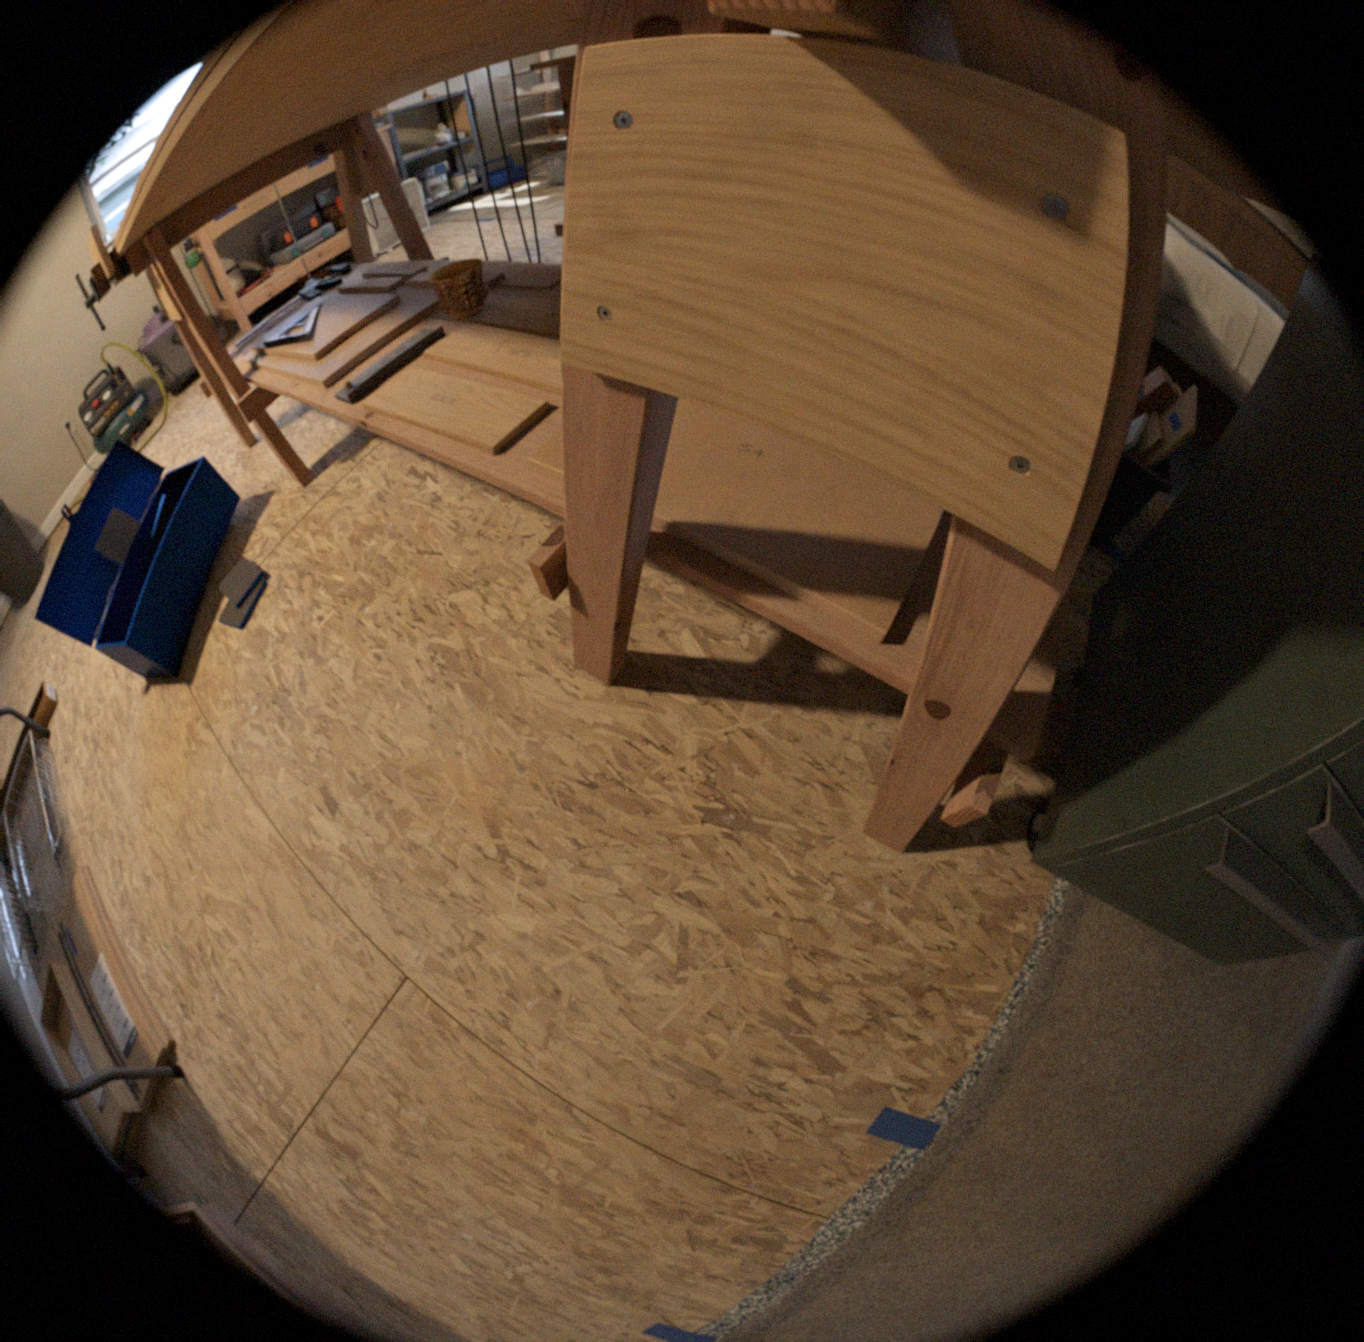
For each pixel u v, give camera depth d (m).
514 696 0.775
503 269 0.872
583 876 0.652
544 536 0.915
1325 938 0.139
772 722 0.741
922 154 0.090
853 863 0.643
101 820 0.654
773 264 0.155
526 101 2.265
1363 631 0.103
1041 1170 0.353
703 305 0.187
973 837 0.643
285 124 0.297
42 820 0.626
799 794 0.691
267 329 0.951
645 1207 0.414
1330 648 0.141
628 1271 0.344
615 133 0.128
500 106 2.161
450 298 0.714
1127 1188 0.252
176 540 0.801
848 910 0.614
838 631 0.442
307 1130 0.427
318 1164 0.393
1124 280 0.082
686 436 0.535
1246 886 0.214
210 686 0.806
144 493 0.799
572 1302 0.297
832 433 0.207
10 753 0.715
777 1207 0.405
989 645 0.263
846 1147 0.447
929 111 0.076
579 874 0.653
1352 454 0.104
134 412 1.347
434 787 0.712
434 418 0.595
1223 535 0.325
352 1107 0.466
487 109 2.114
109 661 0.857
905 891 0.618
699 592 0.846
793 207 0.130
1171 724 0.344
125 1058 0.362
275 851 0.659
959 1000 0.536
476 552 0.908
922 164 0.093
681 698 0.764
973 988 0.541
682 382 0.230
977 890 0.607
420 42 0.188
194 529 0.859
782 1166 0.442
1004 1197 0.342
